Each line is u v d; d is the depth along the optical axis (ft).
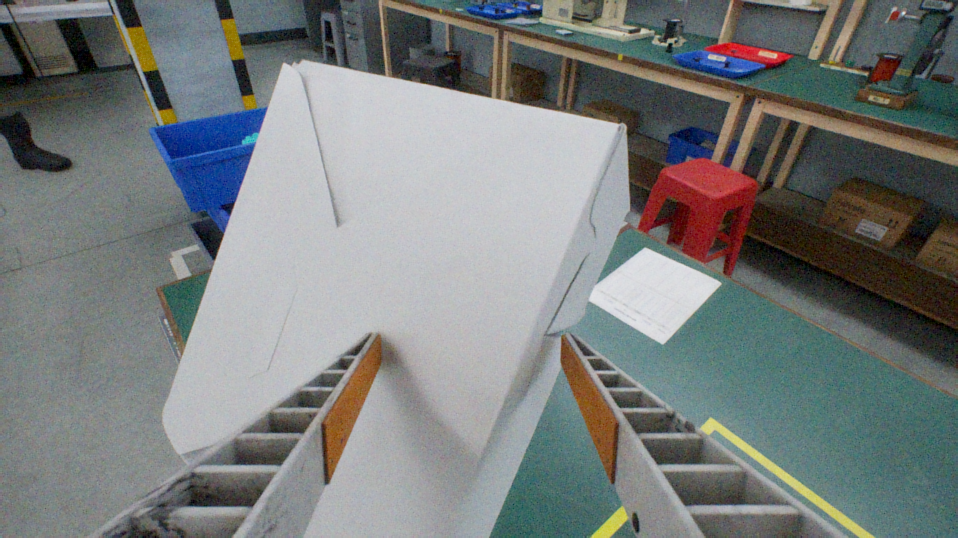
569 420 1.917
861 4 6.449
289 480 0.287
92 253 6.844
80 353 5.325
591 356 0.484
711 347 2.264
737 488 0.292
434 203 0.559
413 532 0.510
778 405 2.001
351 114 0.698
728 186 5.749
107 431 4.548
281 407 0.374
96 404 4.790
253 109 6.184
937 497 1.695
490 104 0.558
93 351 5.353
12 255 6.760
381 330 0.577
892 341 5.790
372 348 0.511
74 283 6.297
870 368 2.181
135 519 0.246
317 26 16.471
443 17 10.318
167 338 5.531
